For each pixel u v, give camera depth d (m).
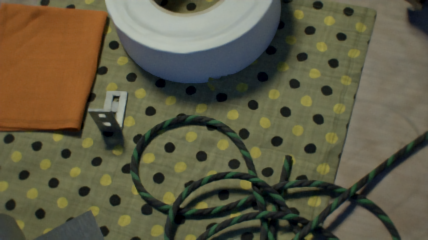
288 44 0.639
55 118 0.629
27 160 0.619
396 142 0.585
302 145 0.592
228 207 0.570
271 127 0.604
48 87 0.645
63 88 0.643
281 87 0.620
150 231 0.575
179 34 0.594
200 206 0.580
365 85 0.612
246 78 0.629
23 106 0.640
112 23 0.675
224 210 0.570
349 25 0.641
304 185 0.564
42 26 0.677
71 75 0.648
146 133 0.609
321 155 0.586
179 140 0.609
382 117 0.596
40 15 0.678
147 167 0.601
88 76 0.642
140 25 0.603
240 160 0.593
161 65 0.614
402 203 0.560
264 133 0.602
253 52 0.621
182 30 0.596
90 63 0.648
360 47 0.629
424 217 0.553
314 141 0.592
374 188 0.569
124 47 0.649
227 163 0.594
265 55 0.637
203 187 0.587
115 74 0.648
